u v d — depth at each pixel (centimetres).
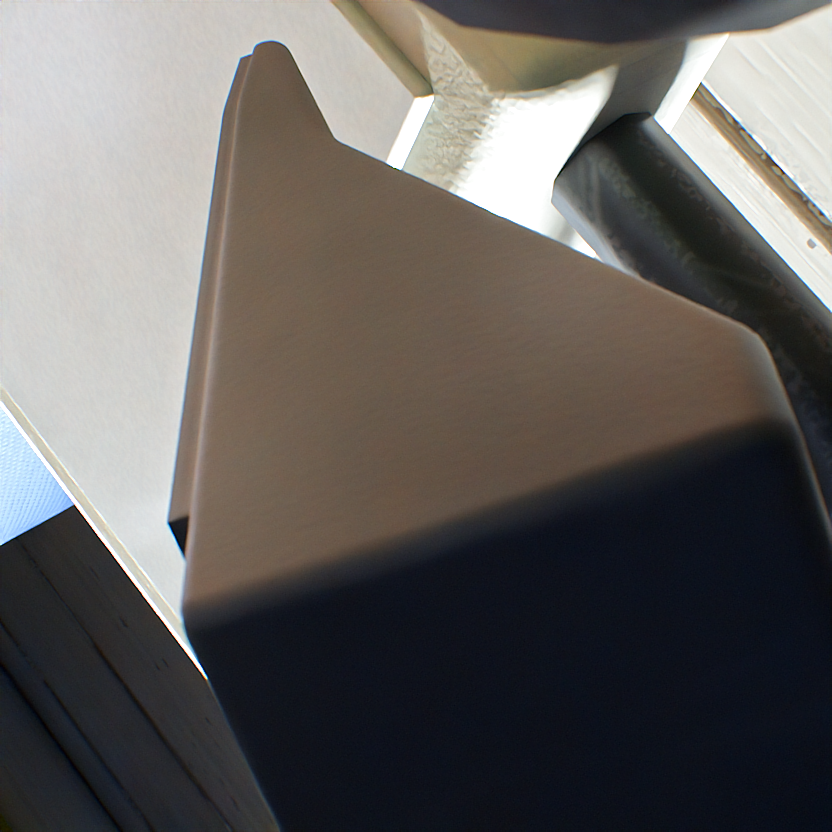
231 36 19.1
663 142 18.0
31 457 51.6
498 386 7.1
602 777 6.7
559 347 7.2
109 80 21.1
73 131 22.1
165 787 98.5
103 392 24.1
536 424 6.7
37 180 23.1
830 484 17.2
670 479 6.2
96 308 23.4
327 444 7.2
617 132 17.8
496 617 6.4
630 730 6.6
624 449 6.3
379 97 17.8
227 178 11.0
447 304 8.0
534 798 6.7
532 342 7.4
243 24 18.9
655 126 18.1
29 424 26.4
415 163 18.1
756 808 6.7
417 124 17.7
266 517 6.8
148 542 24.9
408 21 17.3
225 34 19.2
